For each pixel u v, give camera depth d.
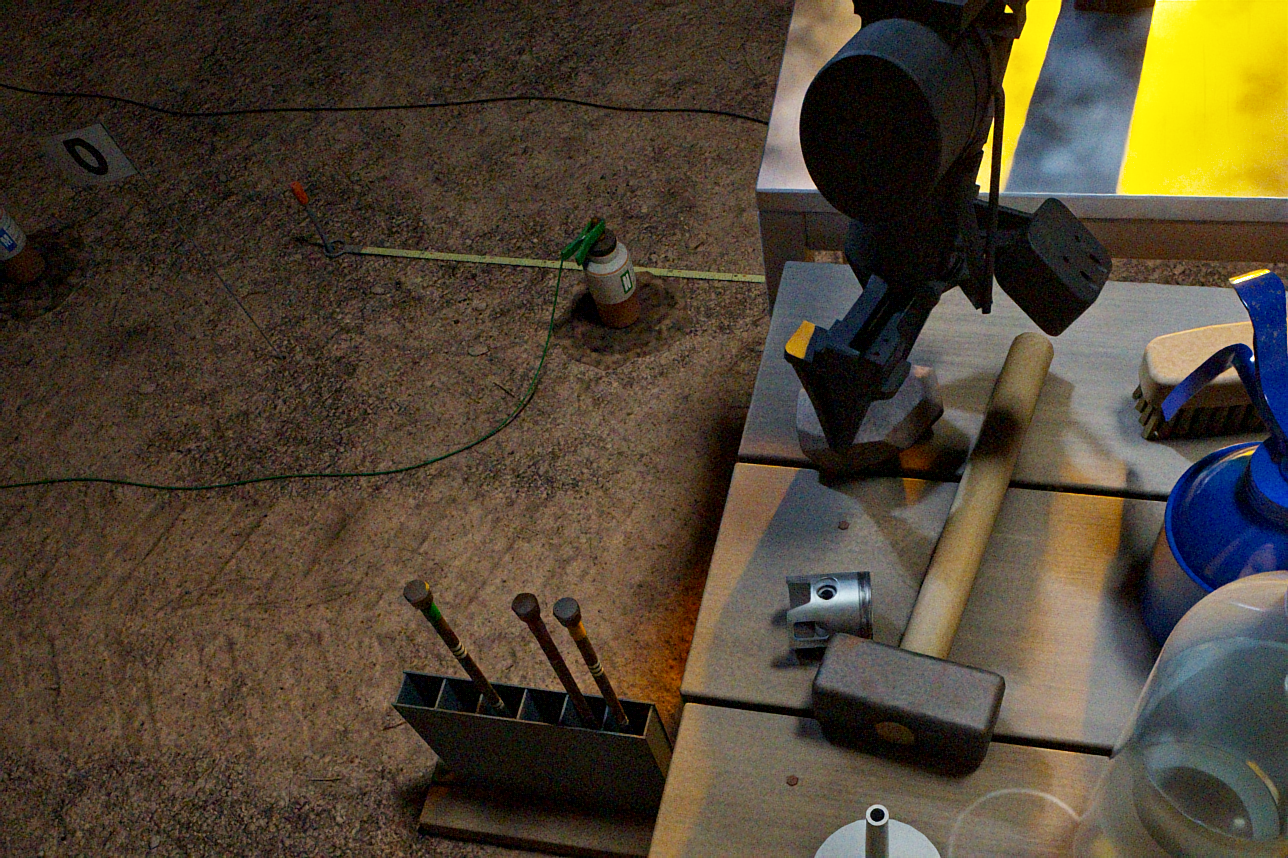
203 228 1.667
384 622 1.372
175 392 1.549
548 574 1.375
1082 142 0.656
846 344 0.498
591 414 1.462
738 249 1.545
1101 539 0.595
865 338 0.520
